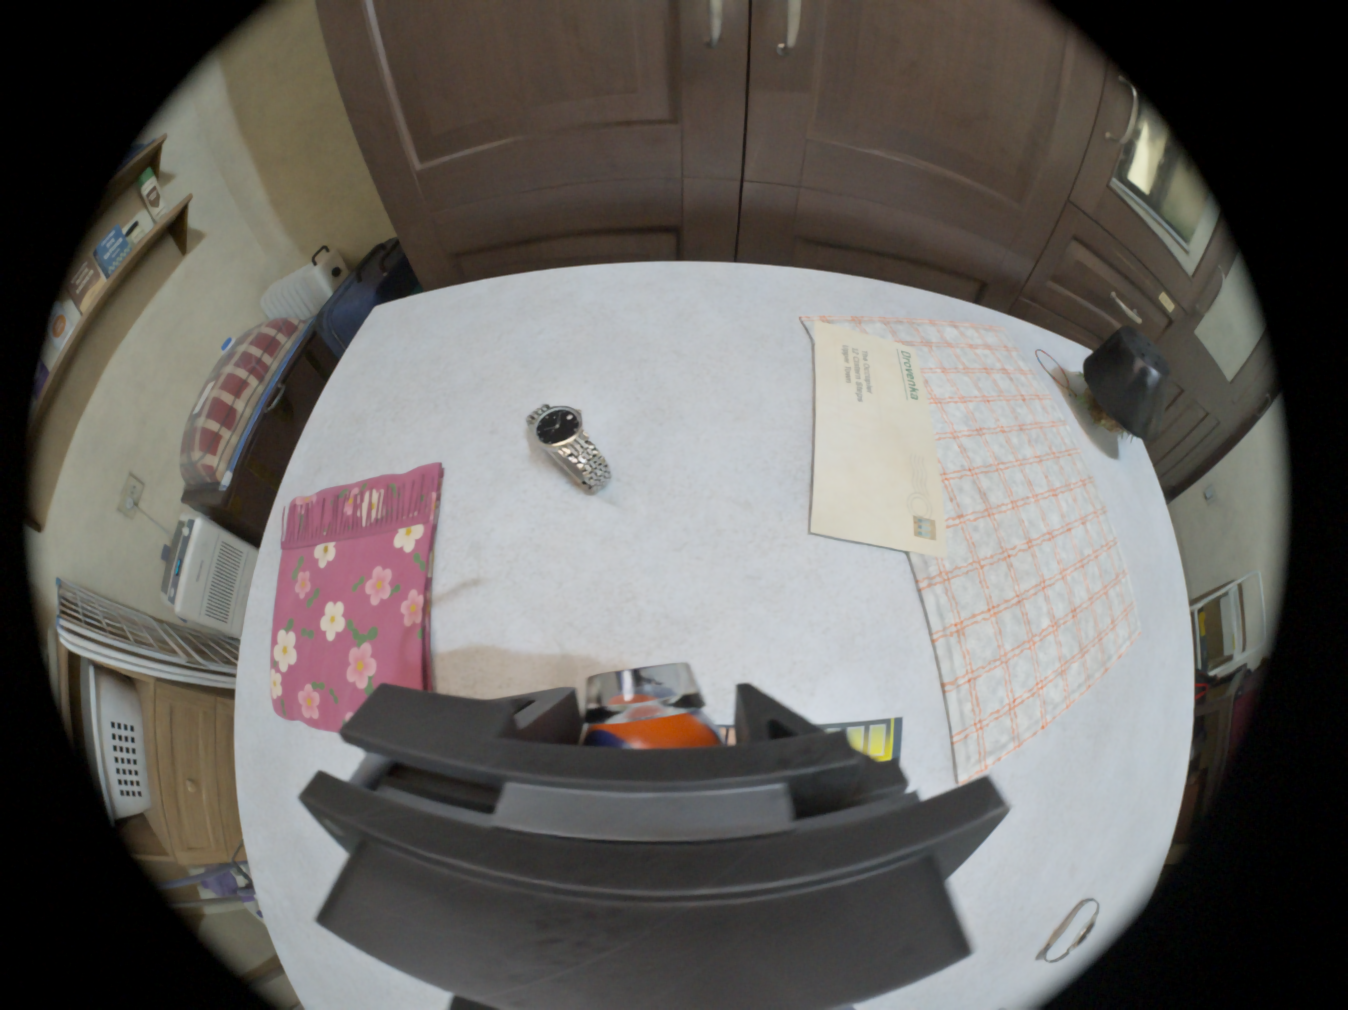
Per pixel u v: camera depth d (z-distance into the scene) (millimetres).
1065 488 253
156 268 319
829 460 274
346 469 299
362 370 361
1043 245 315
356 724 50
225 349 671
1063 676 181
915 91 208
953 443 279
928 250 409
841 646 222
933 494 258
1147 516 230
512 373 333
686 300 367
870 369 313
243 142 356
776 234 444
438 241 449
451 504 277
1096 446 278
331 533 261
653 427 298
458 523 270
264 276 865
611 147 346
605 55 233
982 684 194
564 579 249
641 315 358
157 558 527
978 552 236
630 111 306
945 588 227
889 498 258
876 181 340
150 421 479
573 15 180
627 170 376
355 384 351
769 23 181
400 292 763
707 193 401
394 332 386
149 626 412
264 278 869
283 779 171
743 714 89
